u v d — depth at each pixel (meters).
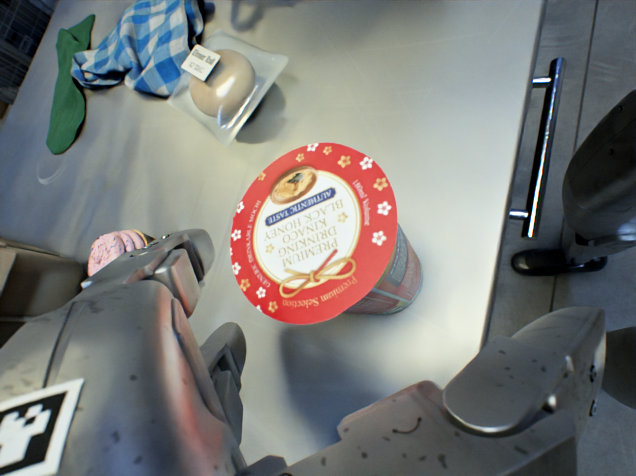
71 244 0.399
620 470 0.752
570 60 1.024
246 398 0.242
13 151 0.549
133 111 0.416
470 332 0.190
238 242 0.139
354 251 0.115
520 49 0.220
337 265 0.117
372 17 0.284
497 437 0.058
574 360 0.070
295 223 0.129
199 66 0.285
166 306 0.077
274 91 0.314
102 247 0.275
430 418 0.062
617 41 0.981
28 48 2.480
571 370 0.069
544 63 1.056
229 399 0.131
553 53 1.052
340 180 0.125
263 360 0.244
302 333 0.236
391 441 0.060
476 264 0.198
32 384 0.053
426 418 0.063
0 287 0.286
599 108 0.956
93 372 0.054
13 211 0.491
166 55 0.369
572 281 0.878
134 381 0.053
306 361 0.229
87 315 0.070
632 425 0.761
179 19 0.383
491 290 0.192
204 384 0.072
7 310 0.303
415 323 0.205
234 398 0.139
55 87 0.536
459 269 0.201
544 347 0.073
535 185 0.283
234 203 0.299
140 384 0.053
